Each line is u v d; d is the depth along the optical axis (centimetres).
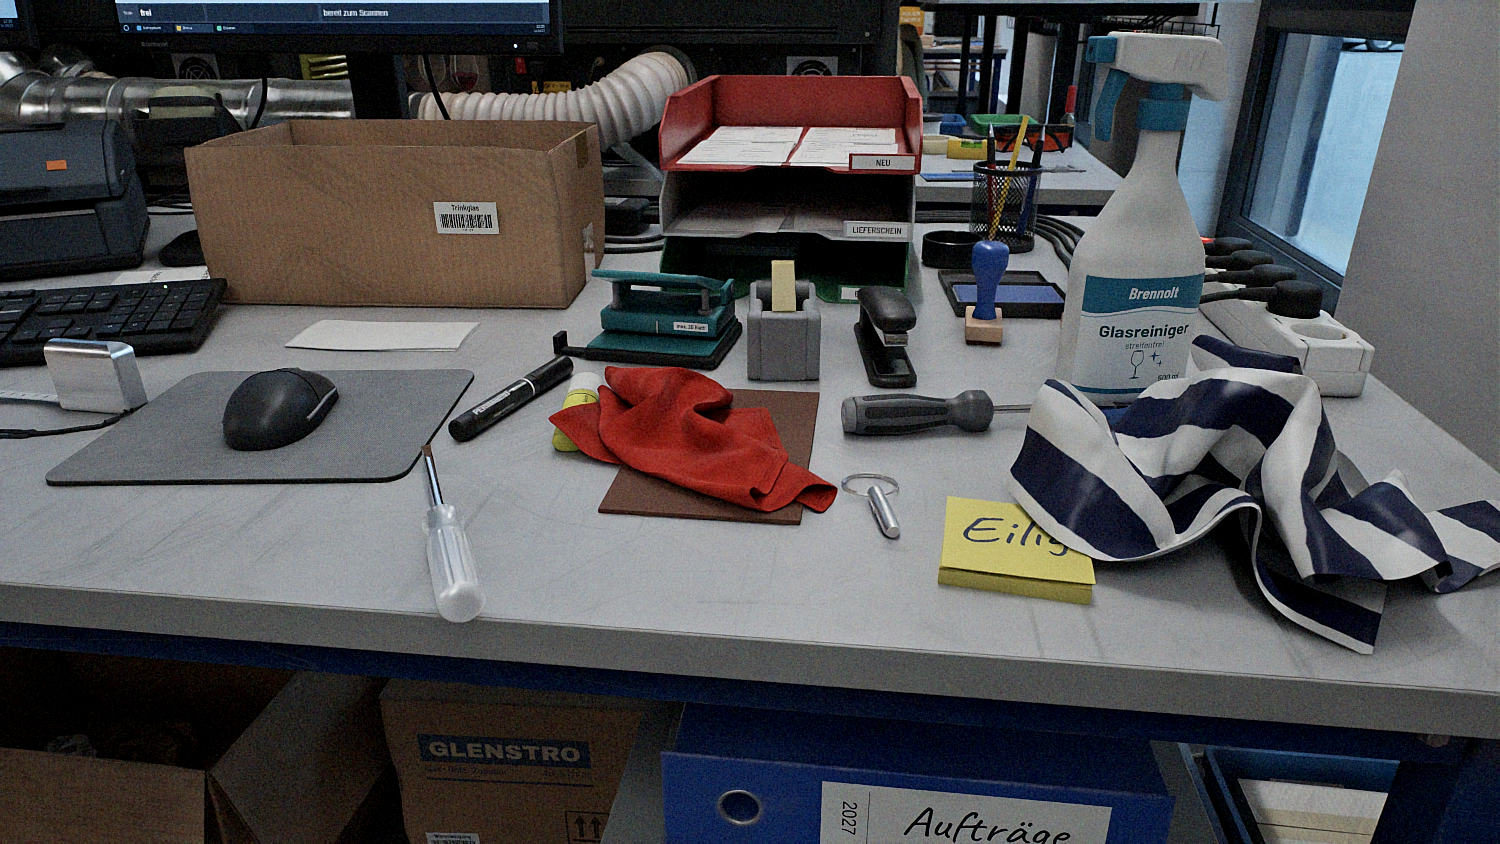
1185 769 69.8
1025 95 548.7
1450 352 140.8
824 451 63.4
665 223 94.4
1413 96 153.6
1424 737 45.2
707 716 64.6
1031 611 46.8
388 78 115.1
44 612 49.7
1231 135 264.2
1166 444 55.3
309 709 119.4
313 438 64.5
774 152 98.0
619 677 50.1
